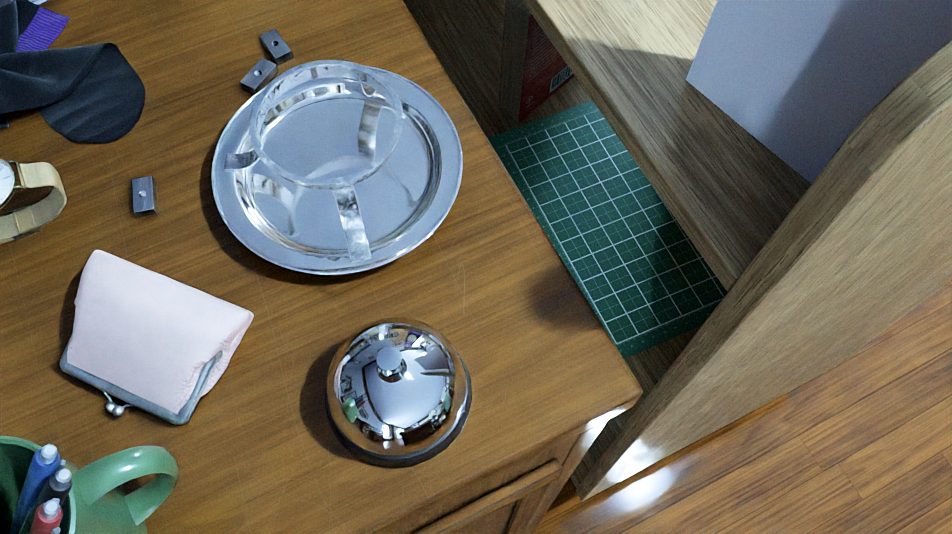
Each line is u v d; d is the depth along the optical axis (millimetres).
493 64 935
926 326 1288
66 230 491
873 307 712
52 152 516
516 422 441
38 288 473
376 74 467
